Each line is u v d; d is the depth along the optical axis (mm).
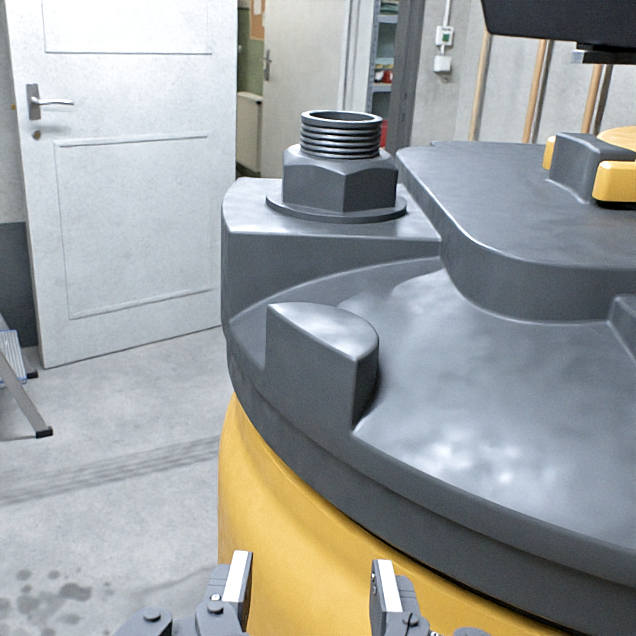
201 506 2110
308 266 685
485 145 1196
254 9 5574
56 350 2821
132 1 2533
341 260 684
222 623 207
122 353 2994
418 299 621
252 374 642
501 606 527
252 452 737
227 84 2880
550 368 525
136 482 2199
